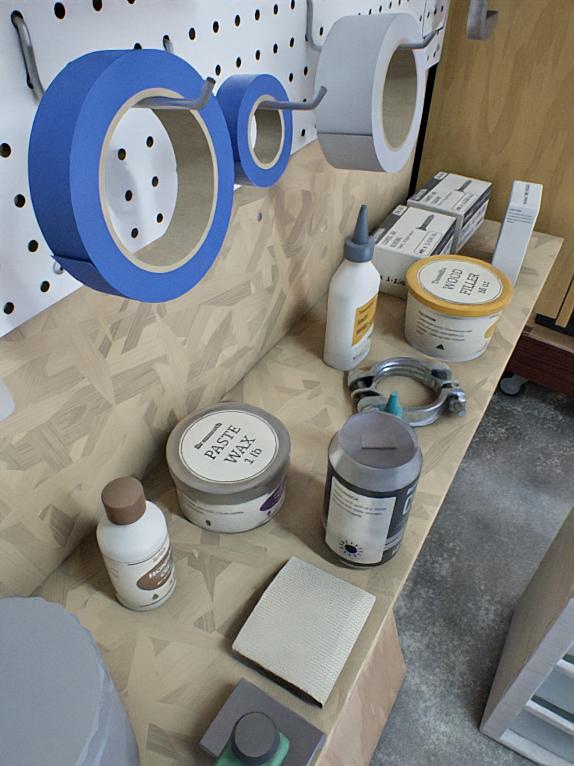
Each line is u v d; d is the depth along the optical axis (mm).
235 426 498
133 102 249
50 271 333
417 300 631
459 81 858
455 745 1207
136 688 394
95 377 419
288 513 503
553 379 1824
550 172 867
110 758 288
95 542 477
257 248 560
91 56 247
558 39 770
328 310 608
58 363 381
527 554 1548
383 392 621
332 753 1038
